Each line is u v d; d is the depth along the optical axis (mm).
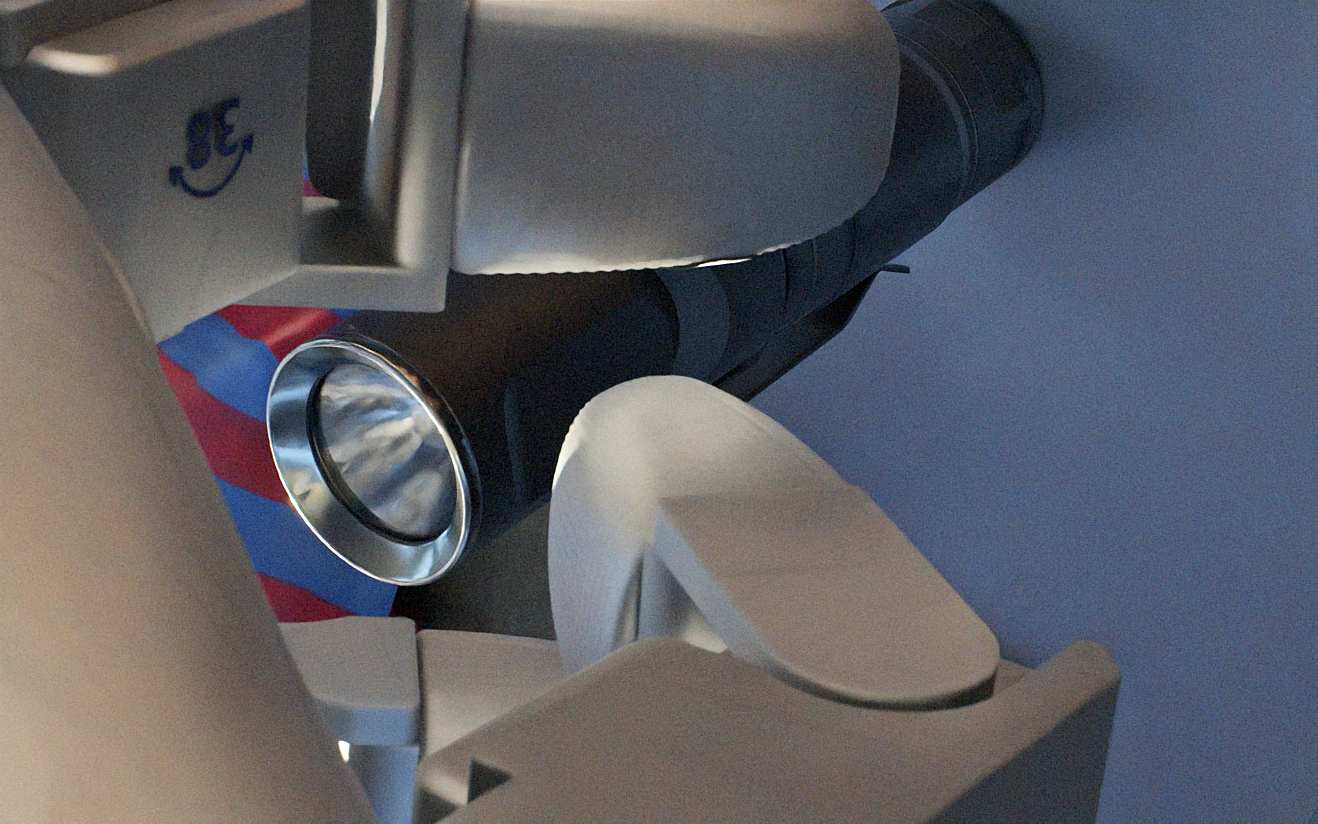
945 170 342
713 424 198
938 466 396
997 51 353
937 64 346
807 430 407
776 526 181
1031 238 370
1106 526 382
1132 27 347
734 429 198
